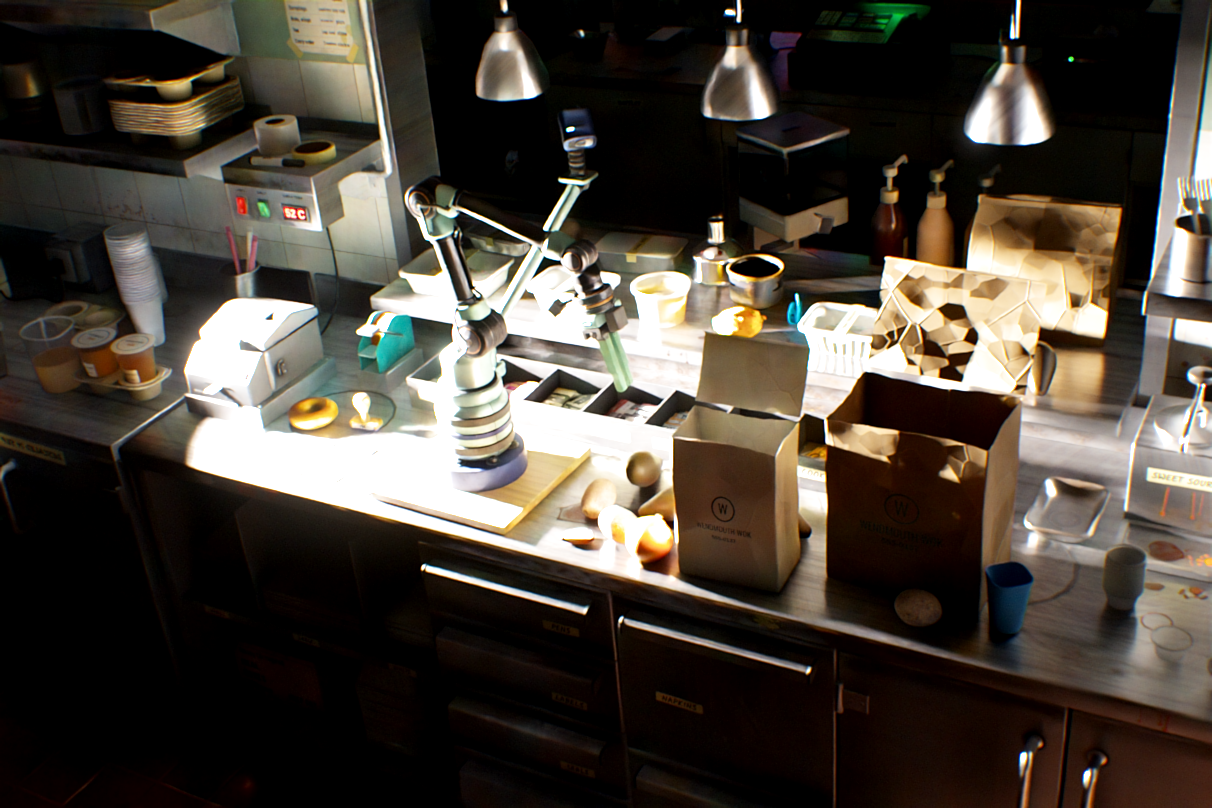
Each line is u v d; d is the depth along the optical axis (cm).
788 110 457.5
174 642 325.3
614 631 251.2
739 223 496.7
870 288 298.0
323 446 289.5
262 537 306.5
